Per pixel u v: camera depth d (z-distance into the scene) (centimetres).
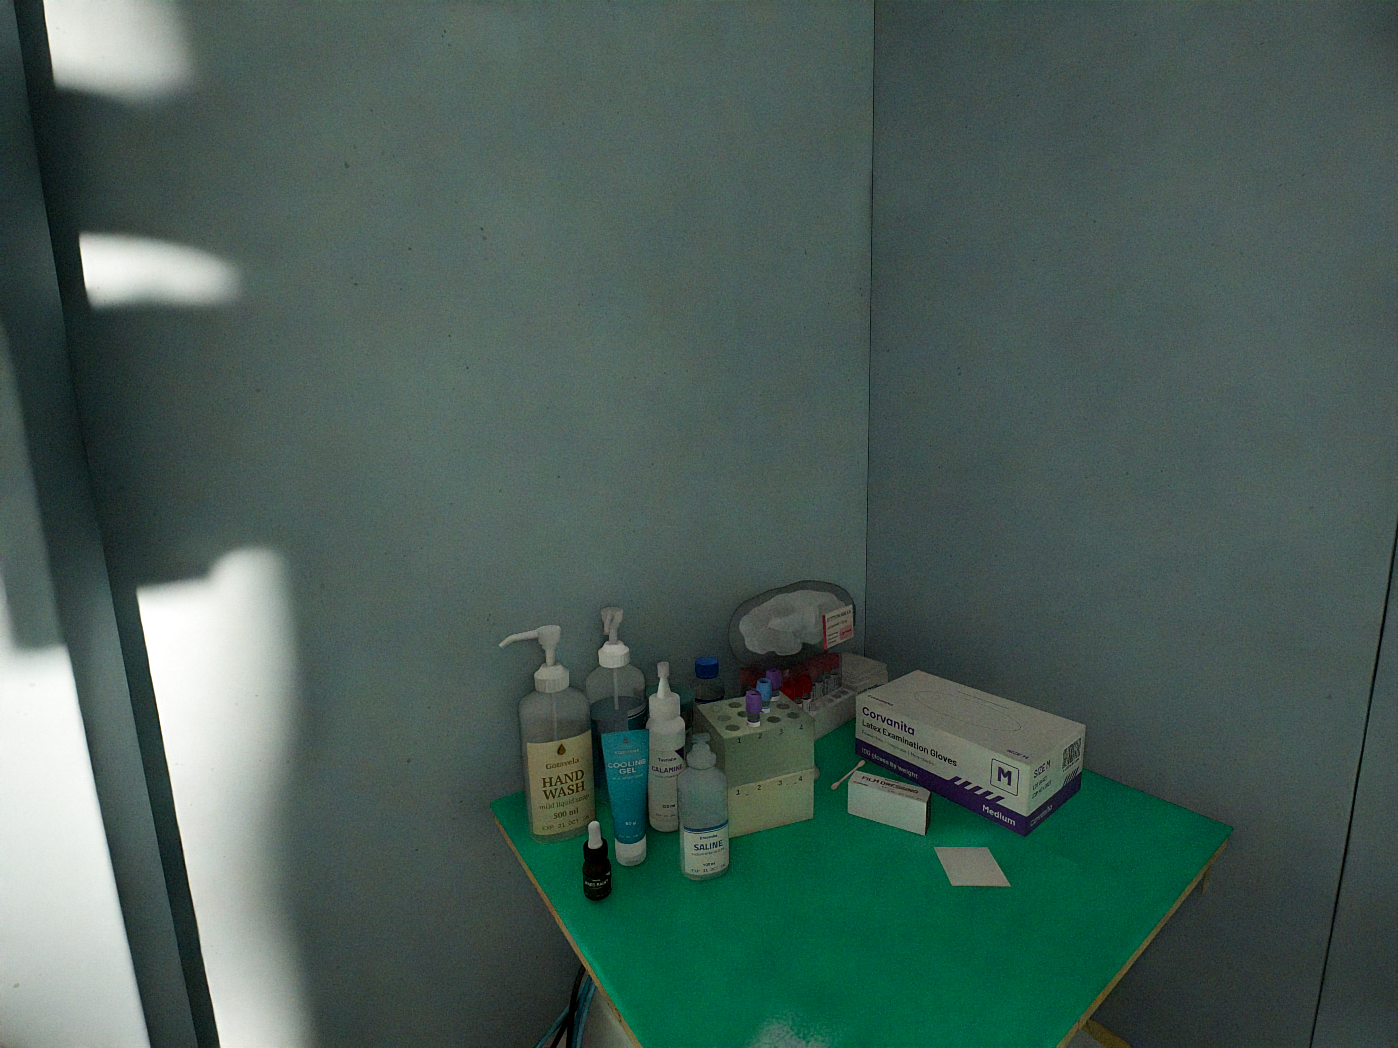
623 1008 42.8
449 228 62.6
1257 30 58.6
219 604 55.2
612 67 70.4
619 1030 56.6
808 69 86.8
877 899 52.0
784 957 46.5
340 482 59.6
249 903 59.1
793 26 84.4
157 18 48.4
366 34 56.5
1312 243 57.4
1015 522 84.0
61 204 46.6
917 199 90.6
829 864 56.4
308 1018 63.3
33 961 39.4
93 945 41.1
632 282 75.0
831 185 91.8
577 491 74.0
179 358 51.7
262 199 53.6
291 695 59.3
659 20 73.0
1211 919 70.0
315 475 58.4
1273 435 61.3
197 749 55.5
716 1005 42.7
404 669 65.0
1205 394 65.4
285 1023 62.1
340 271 57.6
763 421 89.4
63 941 40.2
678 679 85.9
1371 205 54.0
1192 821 60.6
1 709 37.3
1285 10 56.9
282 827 60.1
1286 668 62.4
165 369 51.2
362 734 63.3
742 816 60.5
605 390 74.6
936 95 86.3
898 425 97.8
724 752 58.9
